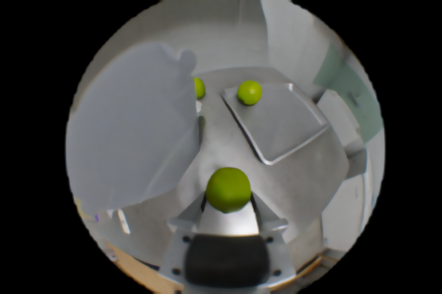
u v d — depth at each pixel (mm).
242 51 309
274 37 225
